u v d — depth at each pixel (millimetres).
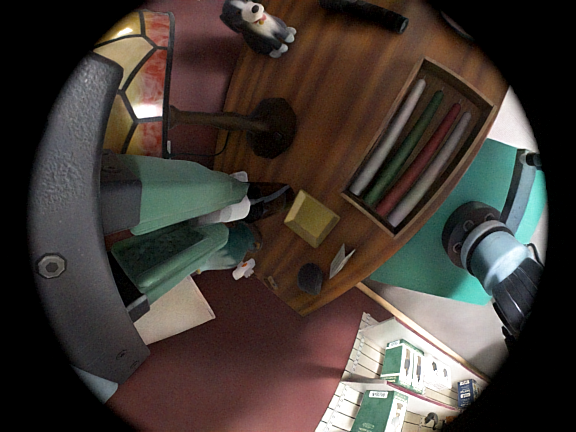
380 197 188
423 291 290
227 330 553
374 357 596
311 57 153
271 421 265
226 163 363
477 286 178
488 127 60
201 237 77
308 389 418
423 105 105
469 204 166
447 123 90
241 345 521
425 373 350
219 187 55
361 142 179
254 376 421
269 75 204
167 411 162
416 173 135
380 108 143
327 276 306
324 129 201
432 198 127
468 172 157
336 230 256
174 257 52
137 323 113
